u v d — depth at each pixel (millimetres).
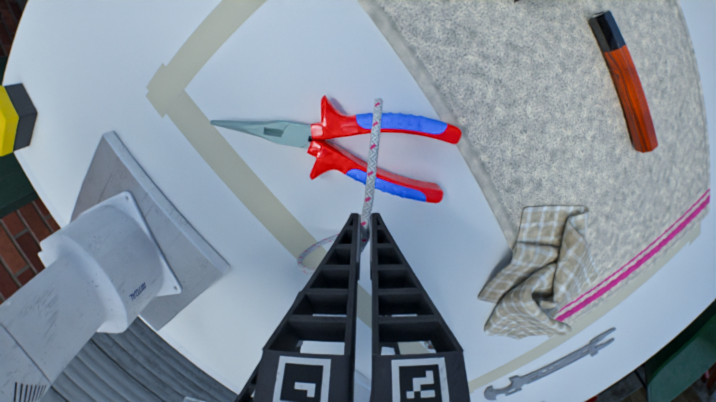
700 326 598
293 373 84
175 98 210
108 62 192
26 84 191
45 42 172
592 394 396
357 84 205
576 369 350
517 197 232
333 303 116
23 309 112
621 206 229
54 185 252
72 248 176
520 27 174
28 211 555
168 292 278
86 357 673
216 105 214
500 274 254
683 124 183
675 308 301
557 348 324
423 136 219
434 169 230
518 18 171
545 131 207
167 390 897
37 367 104
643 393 1375
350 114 215
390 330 104
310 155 230
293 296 292
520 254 237
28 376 94
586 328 308
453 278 274
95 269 183
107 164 221
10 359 85
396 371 85
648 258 254
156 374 904
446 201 241
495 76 192
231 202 250
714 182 207
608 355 340
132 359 849
